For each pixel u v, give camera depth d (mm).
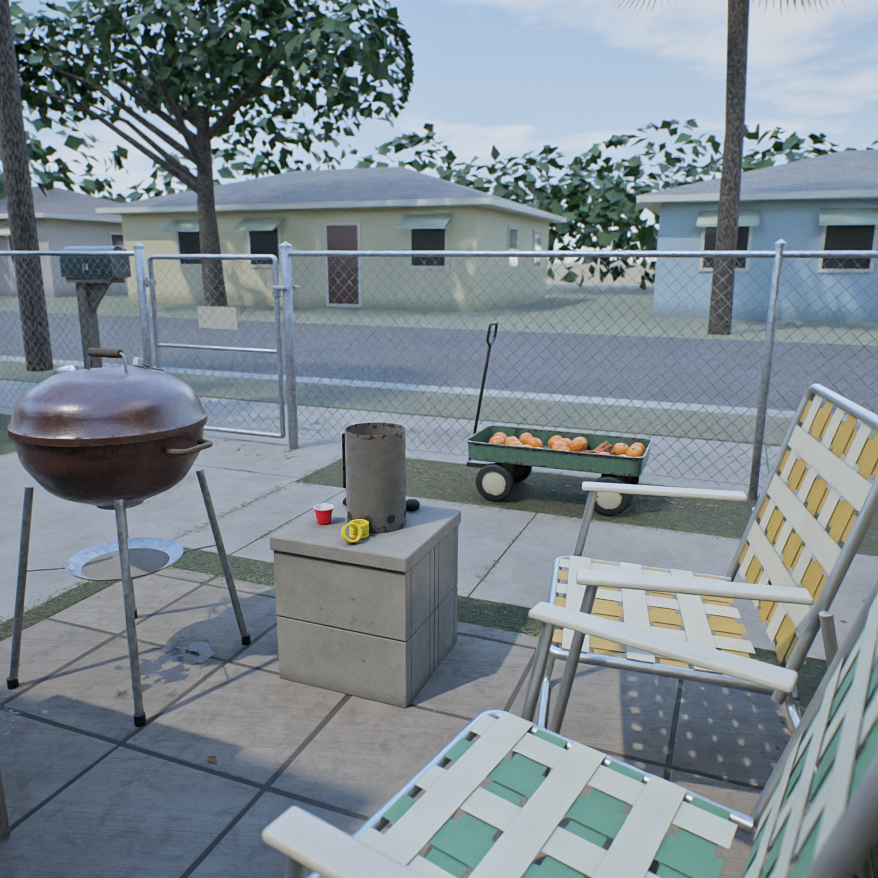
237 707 1937
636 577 1329
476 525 3292
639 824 1007
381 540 1941
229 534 3165
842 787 545
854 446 1377
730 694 2010
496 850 951
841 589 2663
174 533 3173
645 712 1927
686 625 1562
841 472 1391
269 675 2088
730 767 1718
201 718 1889
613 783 1084
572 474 4099
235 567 2825
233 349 4639
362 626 1929
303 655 2023
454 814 1569
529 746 1154
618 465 3346
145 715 1867
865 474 1294
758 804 1040
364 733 1834
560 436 3785
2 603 2515
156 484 1895
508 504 3584
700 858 958
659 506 3568
